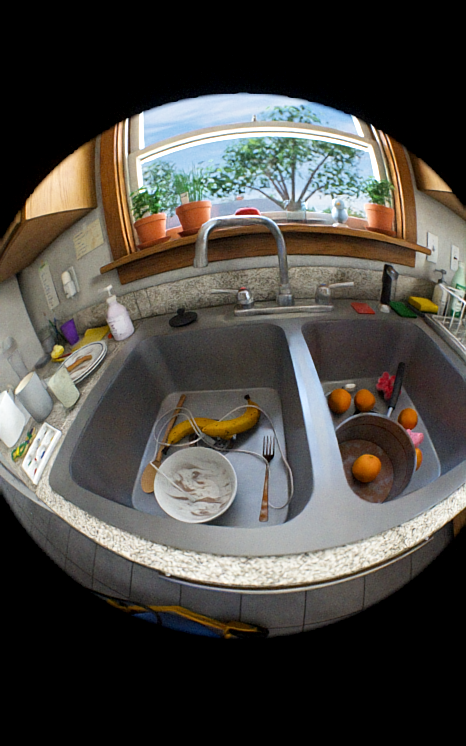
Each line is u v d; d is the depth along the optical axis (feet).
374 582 1.082
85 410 0.962
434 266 1.358
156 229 1.342
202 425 1.475
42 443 0.704
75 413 0.963
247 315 1.606
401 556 0.390
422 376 1.241
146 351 1.607
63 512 0.435
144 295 1.852
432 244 1.180
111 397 1.152
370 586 1.044
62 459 0.666
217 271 1.769
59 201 0.649
